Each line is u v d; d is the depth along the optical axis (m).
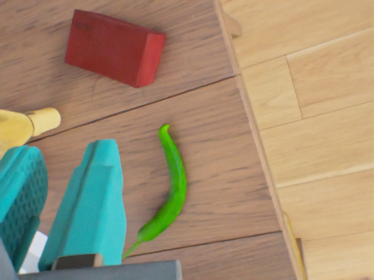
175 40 0.347
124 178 0.403
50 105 0.404
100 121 0.392
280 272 0.382
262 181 0.361
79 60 0.324
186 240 0.403
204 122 0.361
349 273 1.136
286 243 0.373
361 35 0.955
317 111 1.035
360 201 1.069
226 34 0.345
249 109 0.363
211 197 0.381
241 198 0.372
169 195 0.375
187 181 0.383
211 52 0.341
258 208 0.370
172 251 0.411
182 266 0.413
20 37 0.391
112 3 0.354
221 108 0.353
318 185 1.090
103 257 0.097
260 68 1.045
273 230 0.372
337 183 1.073
